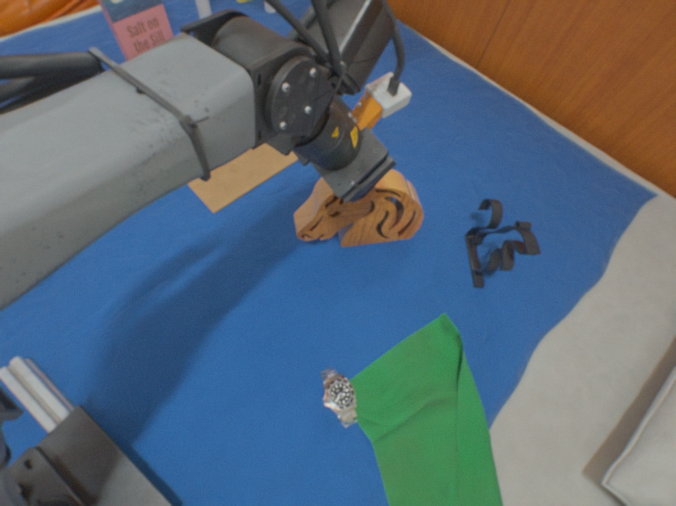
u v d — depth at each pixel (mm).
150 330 537
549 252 660
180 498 444
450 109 826
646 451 444
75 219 144
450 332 561
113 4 690
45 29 847
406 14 1036
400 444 490
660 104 730
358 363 538
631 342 596
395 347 553
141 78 171
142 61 177
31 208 128
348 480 466
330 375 477
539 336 581
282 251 618
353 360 540
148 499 412
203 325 547
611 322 609
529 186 733
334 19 254
